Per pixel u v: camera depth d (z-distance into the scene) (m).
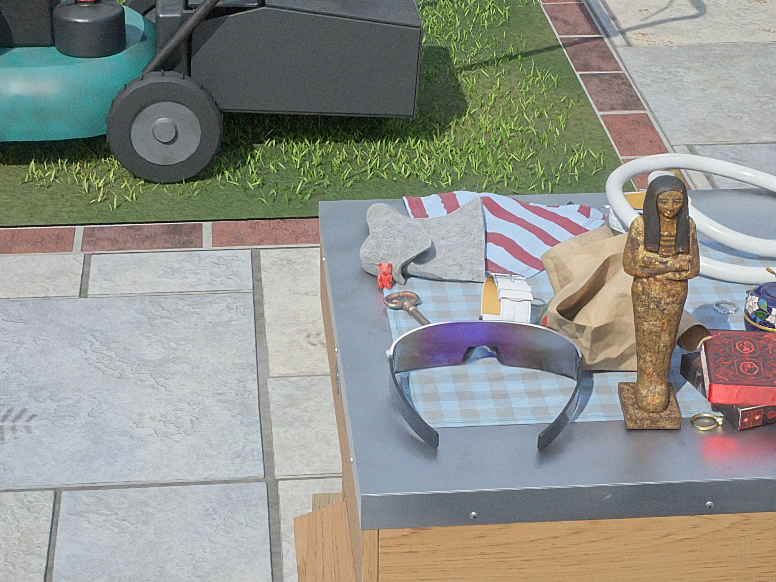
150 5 3.813
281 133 3.630
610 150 3.567
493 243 1.644
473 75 3.924
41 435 2.630
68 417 2.674
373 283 1.600
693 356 1.451
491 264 1.627
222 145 3.574
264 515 2.457
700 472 1.337
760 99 3.819
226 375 2.786
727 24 4.235
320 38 3.404
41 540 2.401
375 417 1.401
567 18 4.264
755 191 1.779
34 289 3.033
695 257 1.343
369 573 1.340
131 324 2.927
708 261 1.599
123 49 3.465
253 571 2.345
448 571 1.345
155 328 2.916
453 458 1.351
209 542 2.401
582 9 4.322
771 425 1.396
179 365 2.812
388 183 3.419
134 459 2.576
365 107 3.473
